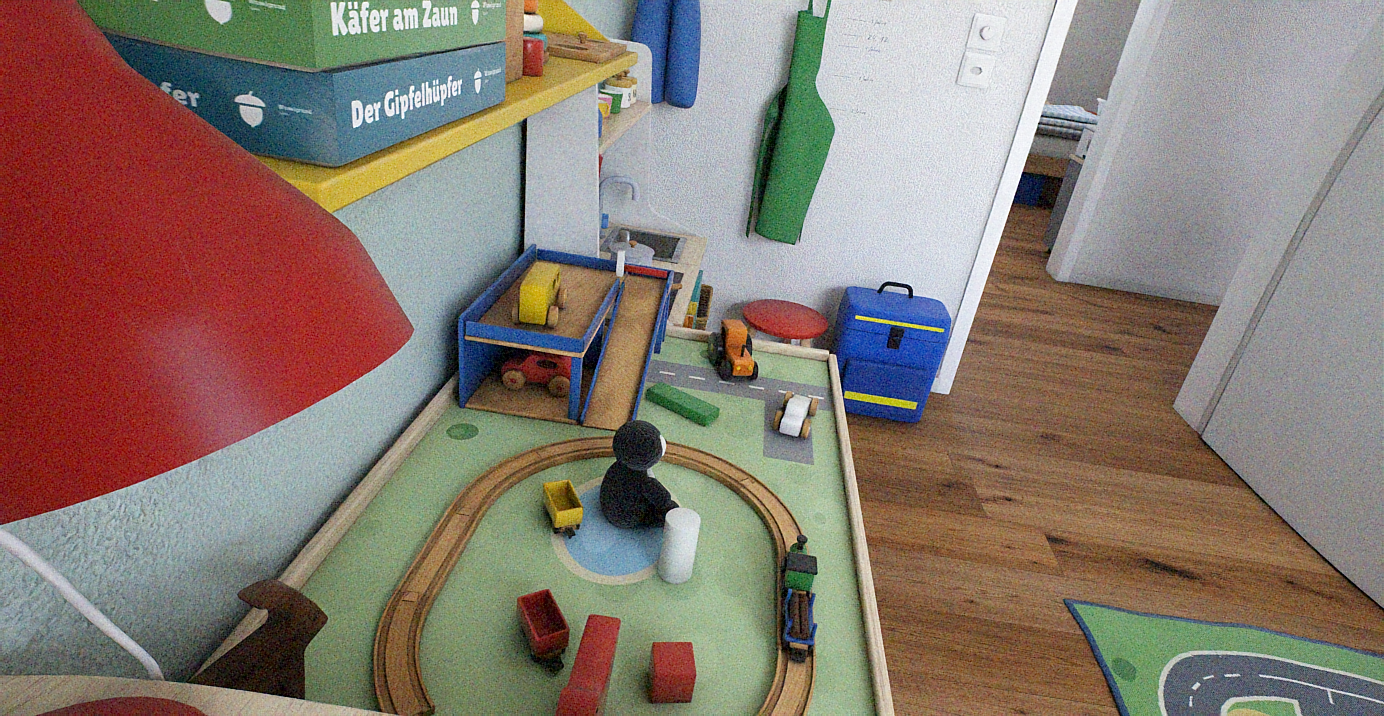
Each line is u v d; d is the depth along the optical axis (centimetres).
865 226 241.1
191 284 18.6
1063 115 544.1
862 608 88.1
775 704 74.3
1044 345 318.4
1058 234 413.9
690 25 209.9
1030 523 201.4
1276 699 157.7
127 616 60.6
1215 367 260.6
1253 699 156.6
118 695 47.6
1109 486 224.2
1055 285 397.3
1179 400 277.8
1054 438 245.9
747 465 111.9
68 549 54.2
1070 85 721.5
